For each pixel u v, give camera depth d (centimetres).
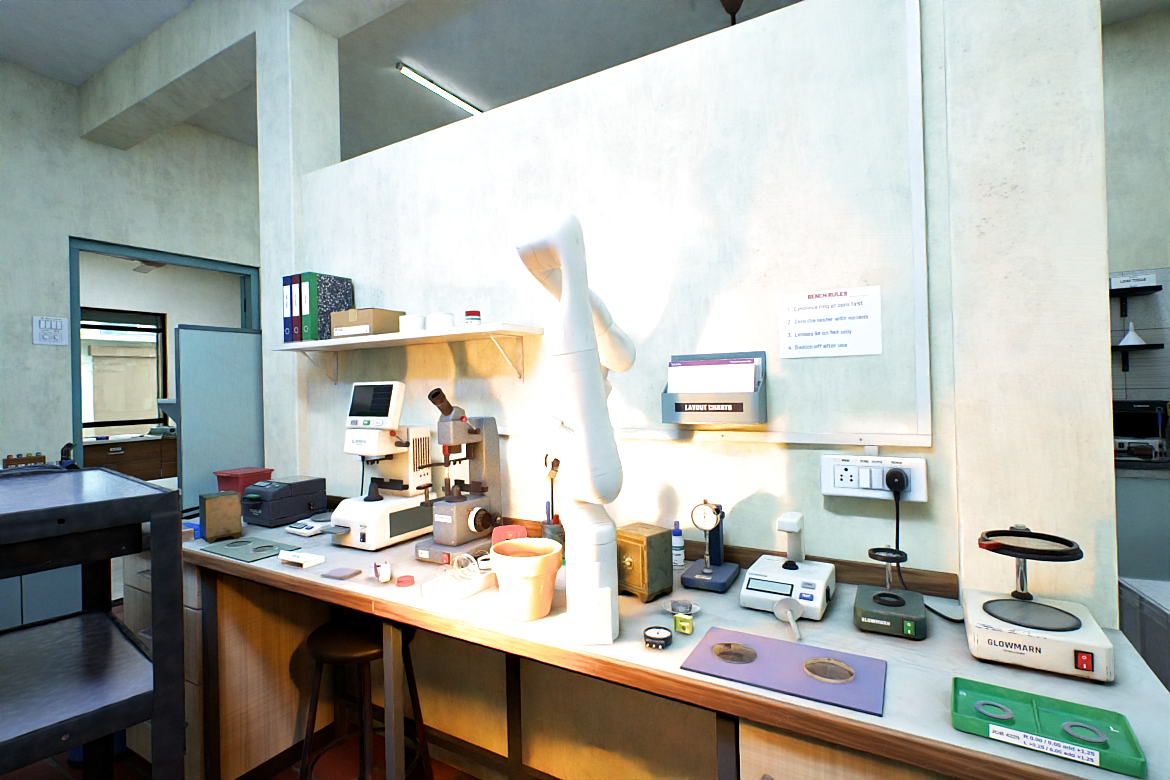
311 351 215.8
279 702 188.0
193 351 216.7
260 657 183.0
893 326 121.8
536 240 95.9
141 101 292.8
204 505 171.9
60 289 323.1
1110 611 100.8
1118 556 254.0
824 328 128.6
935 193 117.6
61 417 322.1
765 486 135.8
